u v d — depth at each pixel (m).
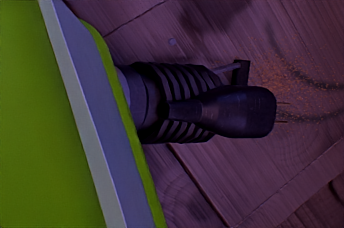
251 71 0.521
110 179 0.119
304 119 0.557
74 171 0.082
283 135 0.546
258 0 0.518
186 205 0.501
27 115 0.077
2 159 0.070
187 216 0.503
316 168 0.570
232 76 0.509
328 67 0.565
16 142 0.073
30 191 0.072
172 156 0.490
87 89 0.129
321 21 0.556
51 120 0.081
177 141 0.375
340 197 0.840
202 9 0.491
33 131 0.076
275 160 0.544
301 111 0.554
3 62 0.077
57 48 0.112
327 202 0.828
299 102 0.552
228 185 0.521
